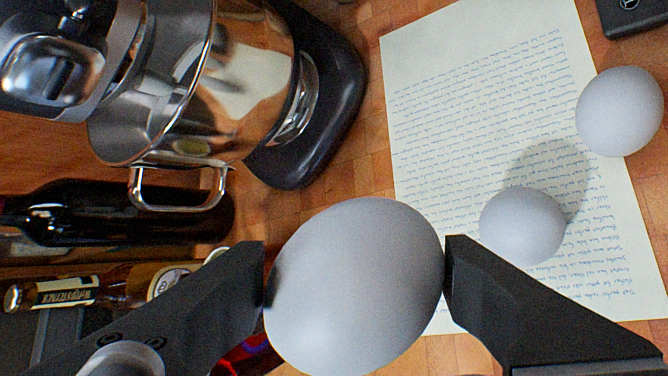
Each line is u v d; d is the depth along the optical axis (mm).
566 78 417
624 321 340
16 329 2273
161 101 472
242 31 416
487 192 428
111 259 1106
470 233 426
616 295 347
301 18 612
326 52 561
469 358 395
